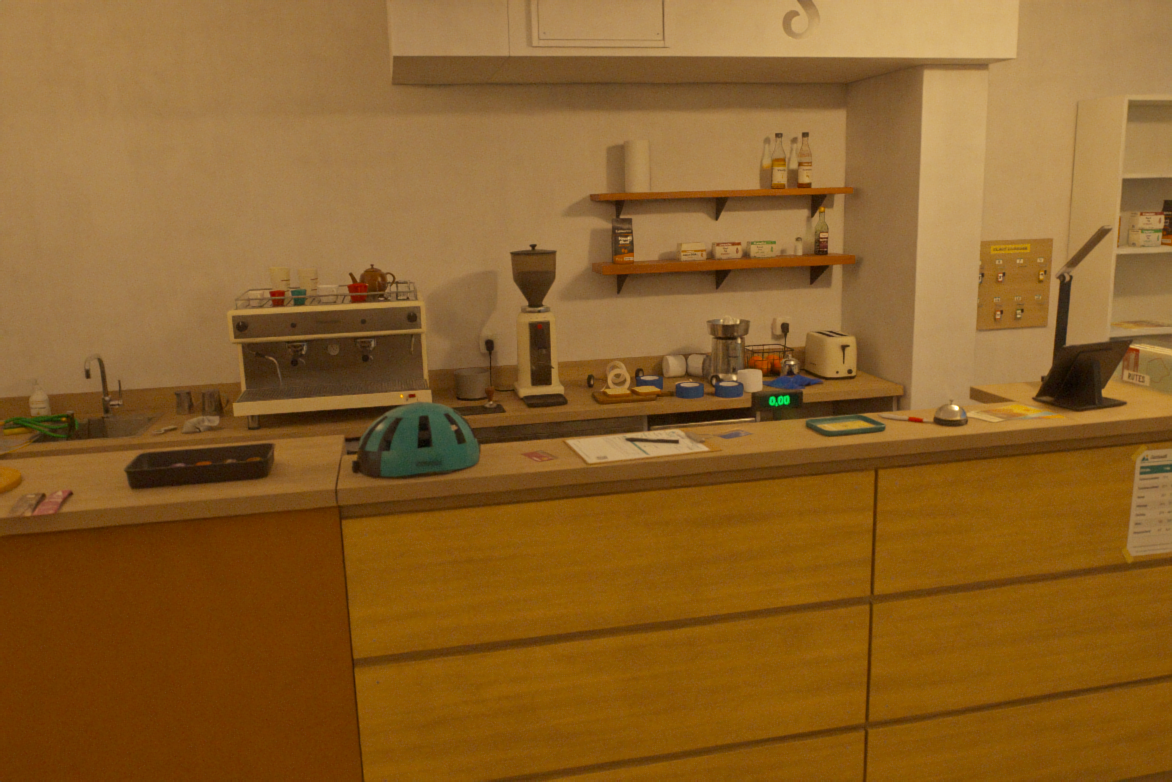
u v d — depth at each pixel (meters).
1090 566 2.527
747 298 4.498
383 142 4.020
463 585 2.165
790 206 4.456
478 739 2.247
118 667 2.042
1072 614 2.545
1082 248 2.684
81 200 3.818
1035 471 2.432
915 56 3.573
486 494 2.160
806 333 4.596
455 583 2.160
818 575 2.356
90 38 3.714
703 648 2.327
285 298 3.570
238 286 4.008
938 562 2.423
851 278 4.492
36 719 2.026
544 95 4.123
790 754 2.440
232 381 4.077
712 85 4.269
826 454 2.236
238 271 3.997
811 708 2.426
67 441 3.487
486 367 4.280
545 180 4.194
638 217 4.313
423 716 2.206
